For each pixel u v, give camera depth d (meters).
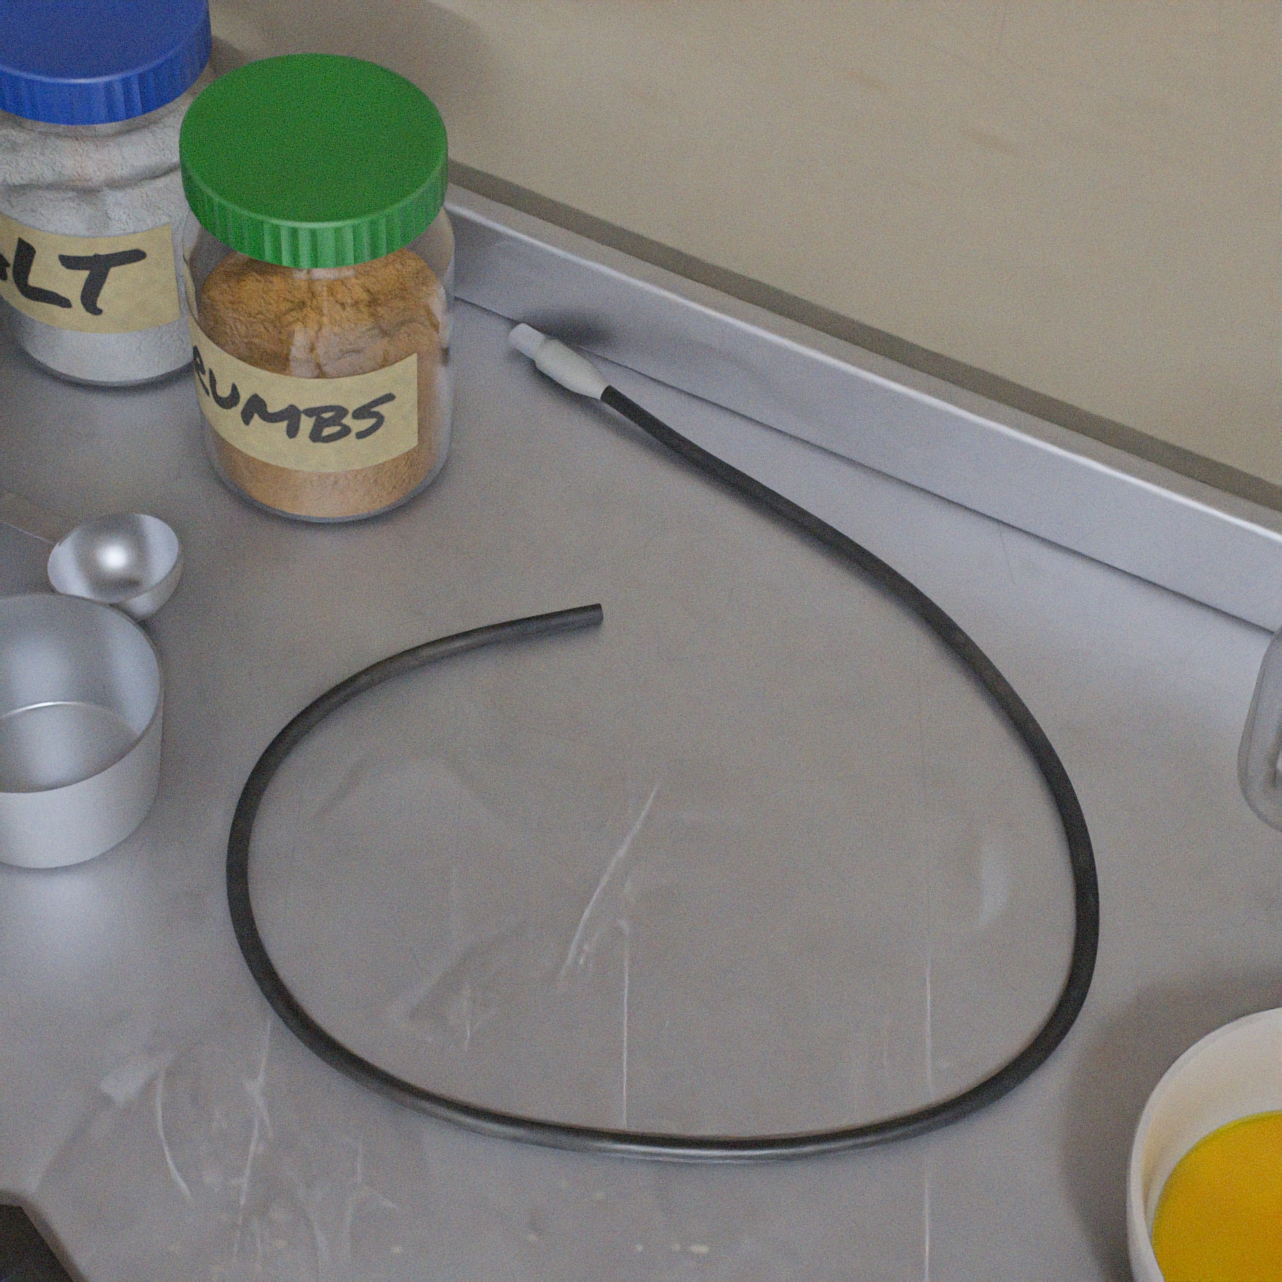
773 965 0.655
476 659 0.716
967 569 0.752
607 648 0.722
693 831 0.682
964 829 0.689
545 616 0.720
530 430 0.777
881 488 0.772
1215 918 0.675
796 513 0.755
